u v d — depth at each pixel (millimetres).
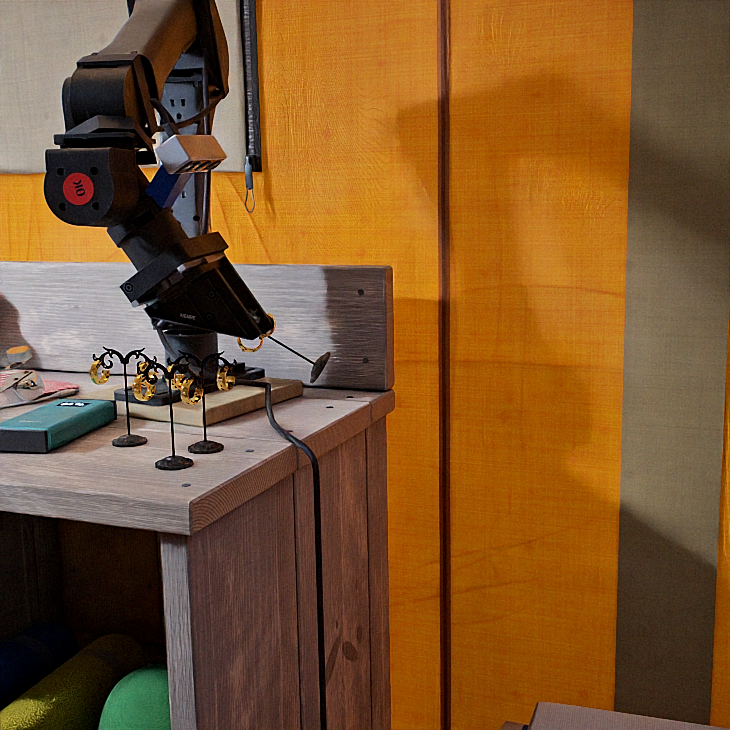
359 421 1102
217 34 1069
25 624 1365
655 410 1167
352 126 1249
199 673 825
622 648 1231
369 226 1264
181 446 948
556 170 1166
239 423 1038
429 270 1244
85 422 994
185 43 1019
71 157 803
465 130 1198
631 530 1202
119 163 823
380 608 1227
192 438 978
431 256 1240
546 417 1220
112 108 857
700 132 1097
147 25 960
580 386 1198
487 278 1219
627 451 1188
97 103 856
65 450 942
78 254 1439
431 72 1201
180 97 1080
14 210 1469
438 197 1221
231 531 864
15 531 1337
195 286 885
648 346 1157
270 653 947
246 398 1081
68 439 964
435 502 1293
